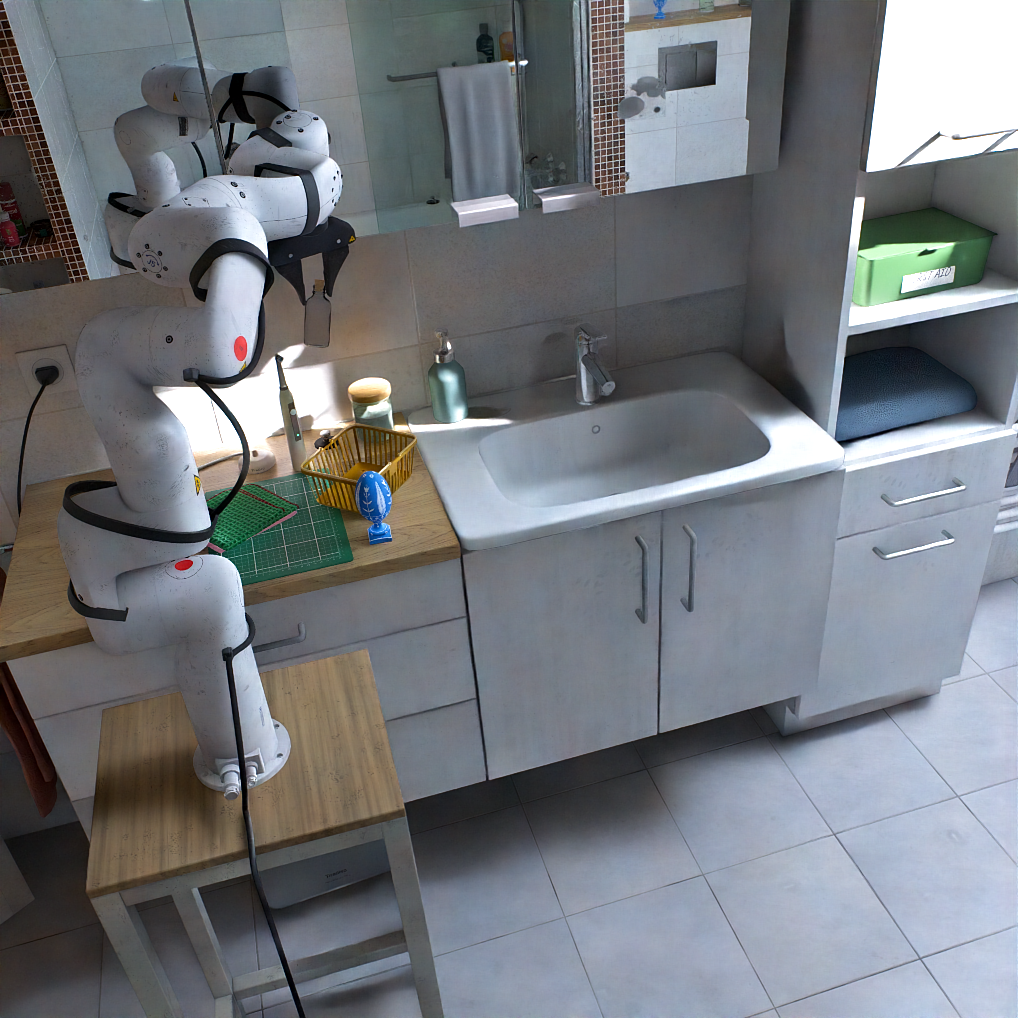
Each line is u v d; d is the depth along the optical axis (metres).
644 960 1.935
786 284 1.915
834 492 1.798
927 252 1.811
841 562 2.052
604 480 1.986
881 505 2.000
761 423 1.858
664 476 1.986
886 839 2.122
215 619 1.162
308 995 1.925
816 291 1.818
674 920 2.000
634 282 1.995
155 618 1.142
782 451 1.771
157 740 1.376
